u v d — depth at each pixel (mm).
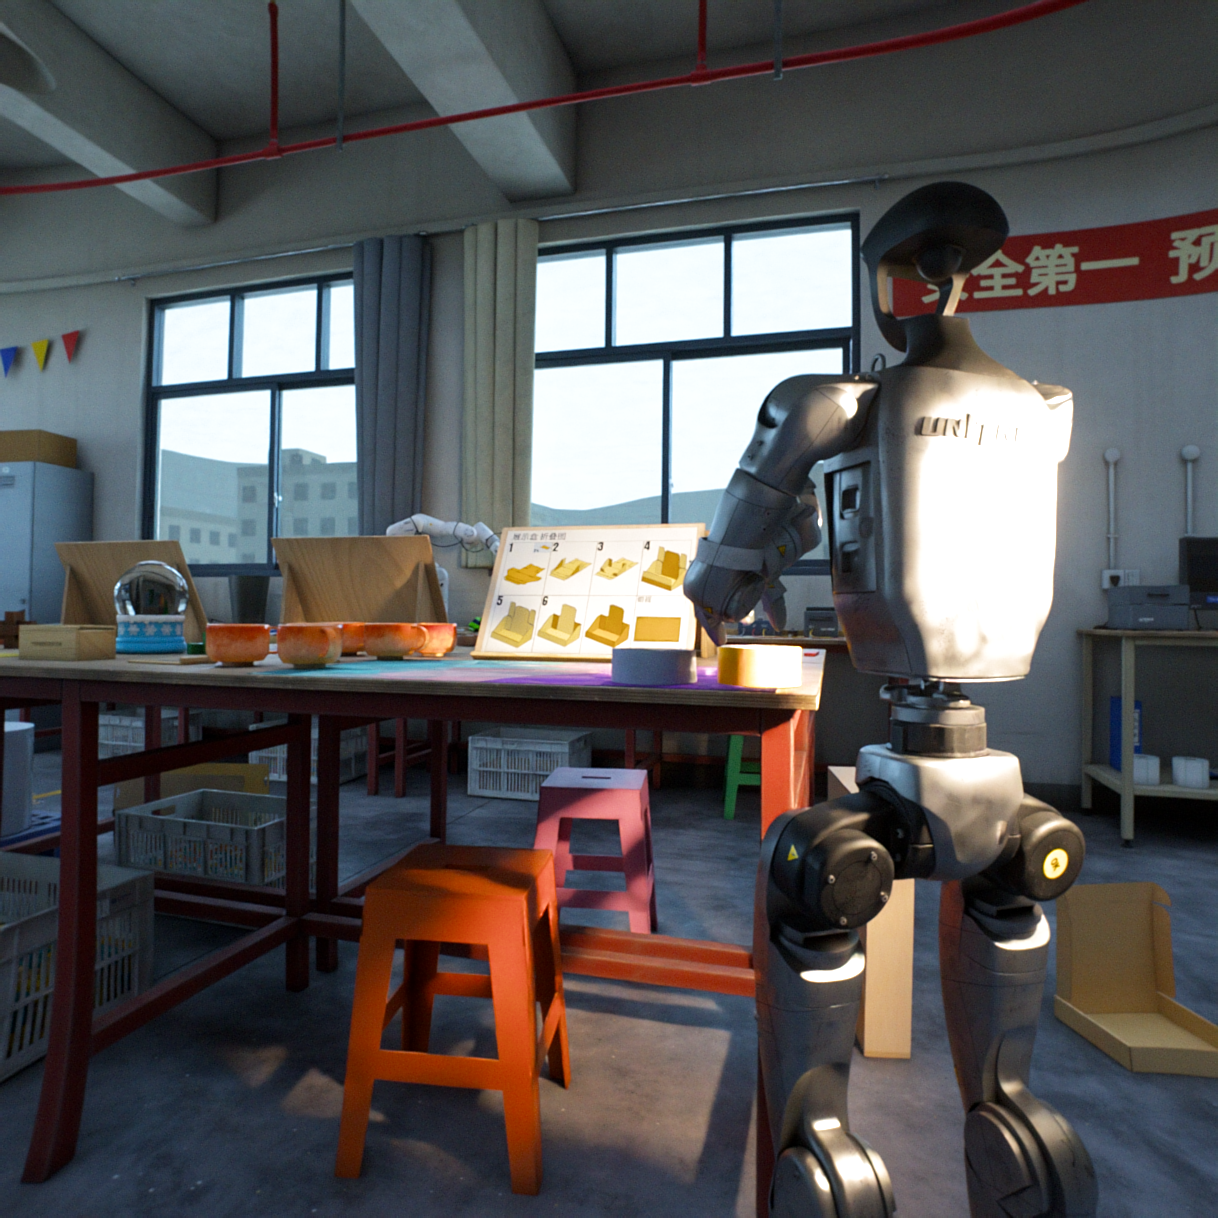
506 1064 1264
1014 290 3863
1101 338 3758
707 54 4299
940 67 3976
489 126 3840
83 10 4208
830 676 4064
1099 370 3758
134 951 1812
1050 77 3844
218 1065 1585
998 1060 842
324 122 4947
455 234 4683
